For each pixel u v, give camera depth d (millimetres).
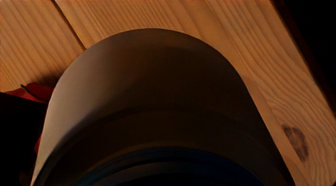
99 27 480
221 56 169
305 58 446
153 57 131
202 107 97
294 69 447
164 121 95
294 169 478
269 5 435
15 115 84
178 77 114
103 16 475
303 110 457
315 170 473
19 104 88
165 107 96
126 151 87
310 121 459
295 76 449
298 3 1167
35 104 90
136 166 78
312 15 1168
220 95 110
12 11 497
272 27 440
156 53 136
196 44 161
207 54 153
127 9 467
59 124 113
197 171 74
